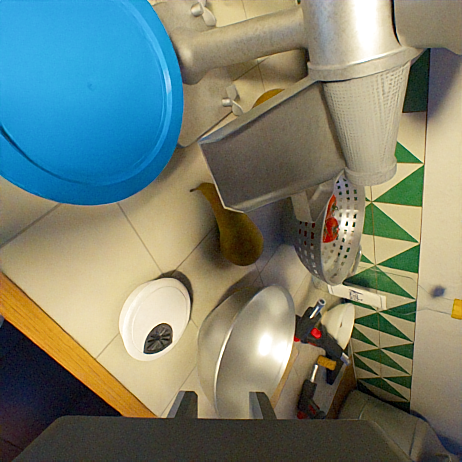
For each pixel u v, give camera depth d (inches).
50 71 7.47
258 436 3.14
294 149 11.36
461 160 21.12
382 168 11.19
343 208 25.67
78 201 8.32
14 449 43.65
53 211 10.56
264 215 21.03
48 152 7.71
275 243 22.74
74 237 11.26
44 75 7.38
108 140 8.89
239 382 18.60
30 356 43.59
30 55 7.10
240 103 17.39
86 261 11.75
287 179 11.65
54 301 11.02
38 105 7.38
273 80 19.56
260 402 5.19
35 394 44.86
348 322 34.22
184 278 15.98
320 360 33.57
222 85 15.50
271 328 19.88
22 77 7.04
